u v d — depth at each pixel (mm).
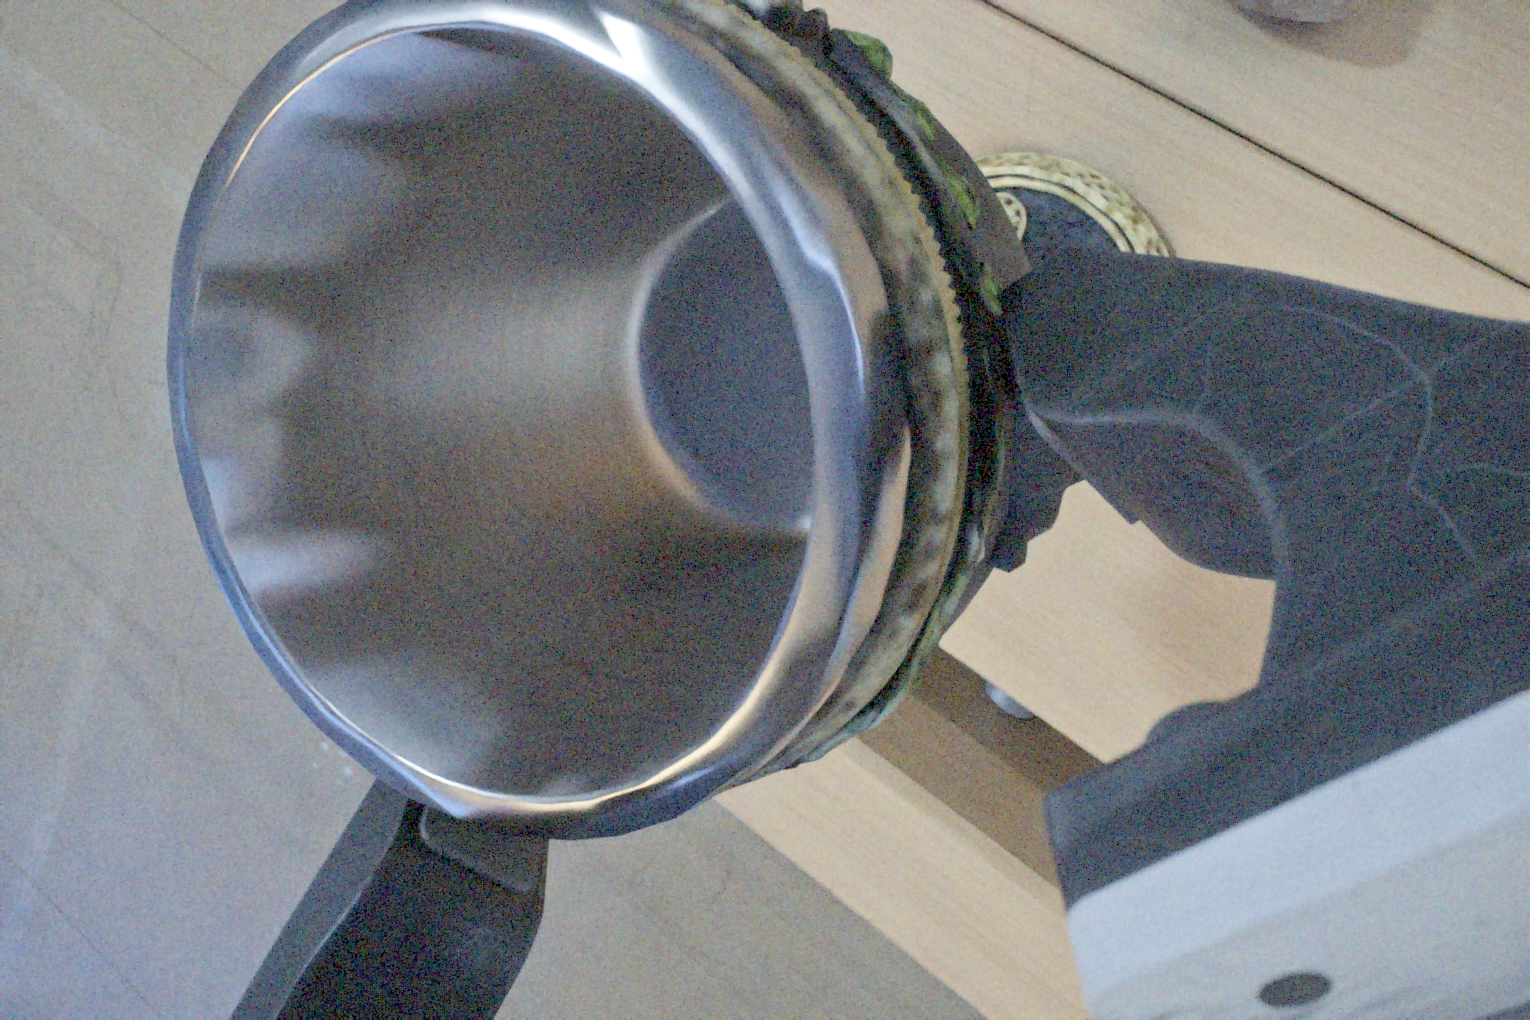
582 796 115
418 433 154
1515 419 62
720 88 96
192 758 1895
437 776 124
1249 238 252
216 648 1818
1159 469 91
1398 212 240
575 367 176
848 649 105
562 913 1608
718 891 1485
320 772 1768
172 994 2044
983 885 311
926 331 104
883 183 104
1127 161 260
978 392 113
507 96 127
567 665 146
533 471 168
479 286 157
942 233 112
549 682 142
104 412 1827
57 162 1764
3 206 1838
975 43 270
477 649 144
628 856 1538
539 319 168
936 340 105
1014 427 123
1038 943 307
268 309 133
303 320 138
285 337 137
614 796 114
